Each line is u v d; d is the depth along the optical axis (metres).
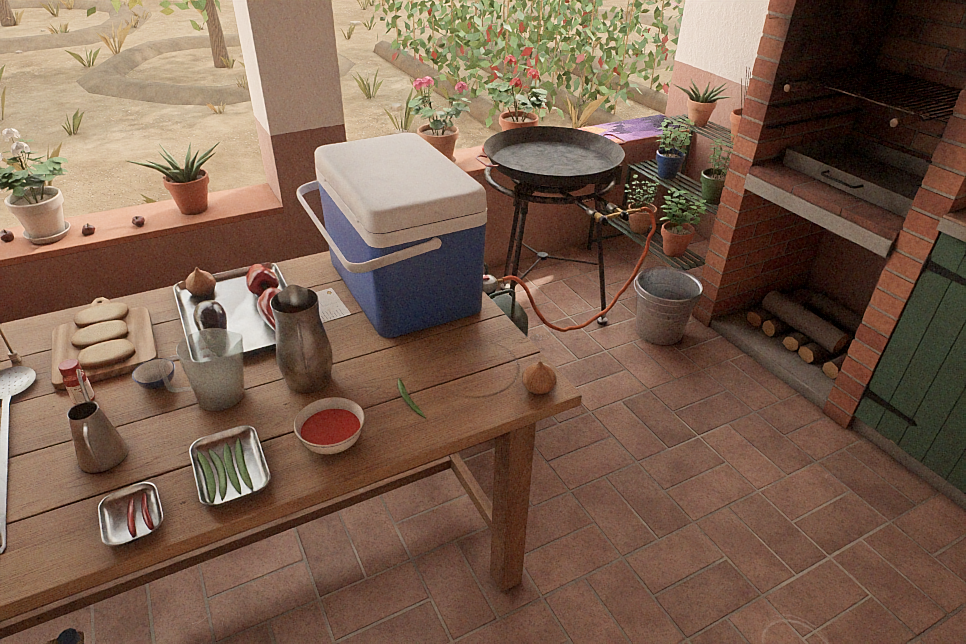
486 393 1.476
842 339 2.626
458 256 1.593
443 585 1.909
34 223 2.357
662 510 2.141
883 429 2.319
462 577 1.931
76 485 1.244
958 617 1.851
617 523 2.096
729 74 3.264
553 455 2.331
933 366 2.100
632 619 1.832
